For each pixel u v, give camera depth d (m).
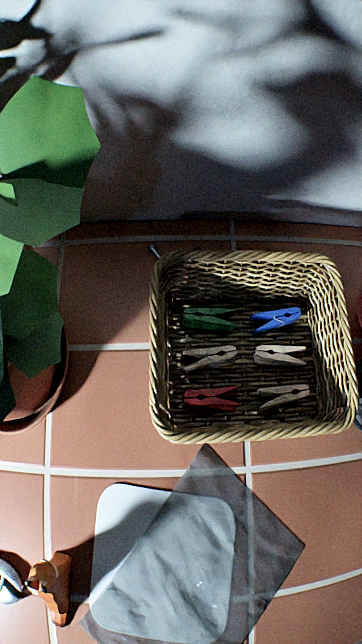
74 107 0.152
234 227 0.512
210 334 0.458
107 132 0.366
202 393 0.415
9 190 0.151
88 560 0.386
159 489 0.412
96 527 0.395
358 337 0.468
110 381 0.447
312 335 0.453
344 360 0.379
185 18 0.250
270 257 0.400
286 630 0.361
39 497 0.405
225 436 0.343
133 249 0.500
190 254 0.397
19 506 0.400
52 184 0.161
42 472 0.414
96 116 0.345
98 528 0.395
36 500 0.404
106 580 0.377
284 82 0.307
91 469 0.417
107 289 0.482
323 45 0.259
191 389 0.427
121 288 0.483
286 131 0.366
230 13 0.244
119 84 0.311
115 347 0.460
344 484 0.412
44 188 0.159
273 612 0.369
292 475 0.417
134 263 0.493
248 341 0.458
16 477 0.410
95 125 0.356
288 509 0.405
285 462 0.421
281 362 0.435
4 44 0.241
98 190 0.453
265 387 0.443
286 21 0.244
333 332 0.407
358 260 0.502
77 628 0.360
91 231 0.508
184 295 0.462
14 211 0.151
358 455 0.422
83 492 0.409
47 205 0.157
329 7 0.217
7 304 0.189
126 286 0.484
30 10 0.216
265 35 0.261
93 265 0.492
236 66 0.295
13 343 0.200
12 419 0.385
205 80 0.311
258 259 0.401
